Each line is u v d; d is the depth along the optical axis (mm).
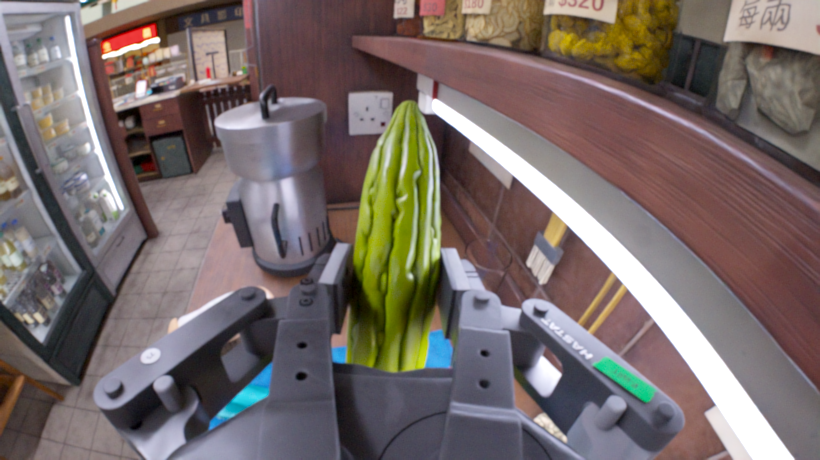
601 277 279
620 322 250
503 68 89
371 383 57
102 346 1060
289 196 412
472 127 176
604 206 78
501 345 60
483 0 196
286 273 484
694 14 117
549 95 71
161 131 2294
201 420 50
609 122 53
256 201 406
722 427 109
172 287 1484
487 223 533
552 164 100
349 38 495
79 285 996
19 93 552
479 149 518
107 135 1305
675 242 54
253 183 406
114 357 1034
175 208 2167
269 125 332
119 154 1406
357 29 488
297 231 452
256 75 2619
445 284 108
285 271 481
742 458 82
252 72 2622
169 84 2138
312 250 488
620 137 51
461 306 84
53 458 511
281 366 52
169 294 1438
